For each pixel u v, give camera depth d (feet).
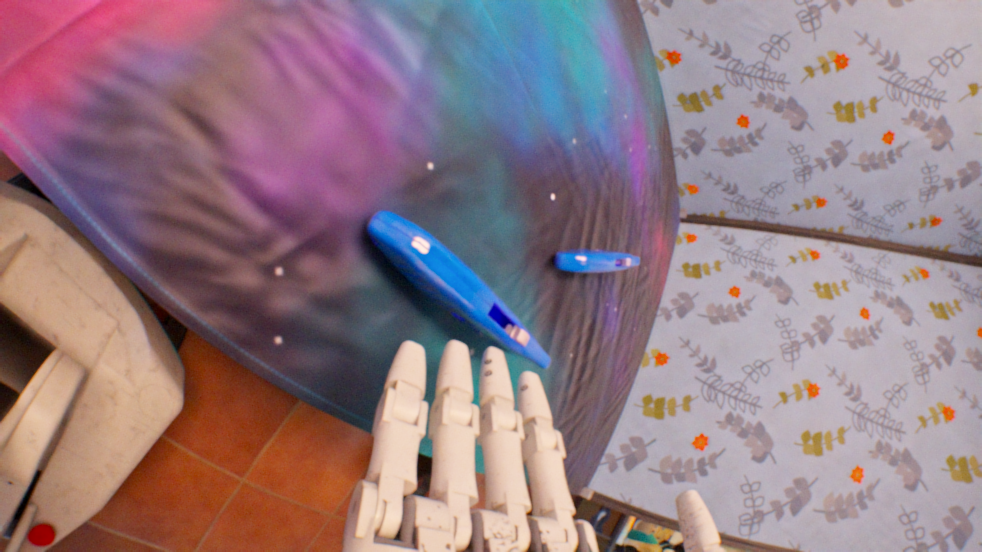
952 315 0.851
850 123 1.160
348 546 0.181
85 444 0.677
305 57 0.362
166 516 1.596
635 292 1.696
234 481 2.262
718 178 2.191
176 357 1.402
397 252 0.458
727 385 1.729
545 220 0.887
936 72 0.549
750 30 1.221
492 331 0.579
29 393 0.333
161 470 1.667
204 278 0.314
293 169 0.390
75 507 0.548
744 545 1.038
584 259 0.891
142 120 0.216
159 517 1.534
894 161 1.051
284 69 0.344
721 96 1.684
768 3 1.022
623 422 1.936
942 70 0.517
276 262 0.391
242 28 0.280
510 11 0.665
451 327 0.668
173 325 1.591
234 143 0.319
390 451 0.272
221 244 0.328
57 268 0.715
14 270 0.518
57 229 0.677
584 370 1.271
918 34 0.519
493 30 0.634
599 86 1.082
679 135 2.117
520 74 0.727
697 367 1.912
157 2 0.178
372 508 0.208
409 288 0.576
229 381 2.312
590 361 1.307
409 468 0.267
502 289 0.781
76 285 0.811
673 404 1.846
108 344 0.899
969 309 0.764
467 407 0.376
